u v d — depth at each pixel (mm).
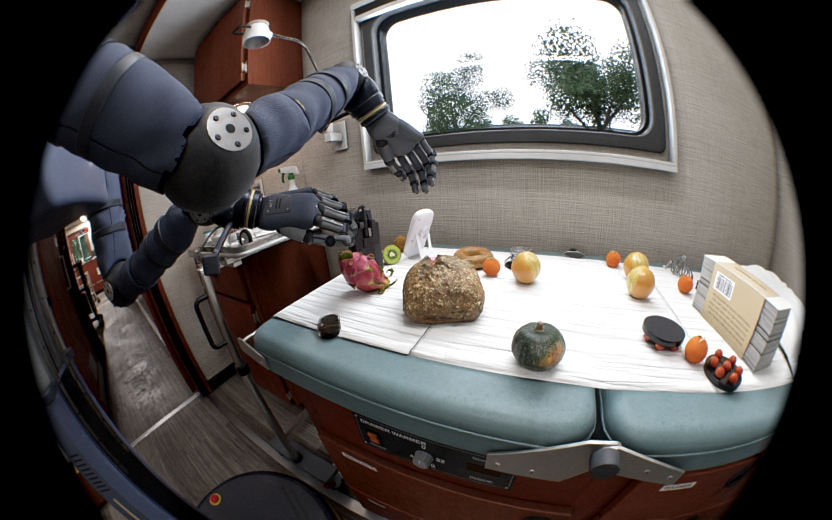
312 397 509
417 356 369
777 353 135
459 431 280
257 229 826
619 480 253
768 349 132
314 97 245
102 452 153
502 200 818
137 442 798
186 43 674
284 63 819
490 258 596
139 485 205
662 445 171
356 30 725
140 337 1901
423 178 507
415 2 619
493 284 561
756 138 247
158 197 950
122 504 136
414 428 320
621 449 182
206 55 729
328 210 381
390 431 416
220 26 630
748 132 267
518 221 820
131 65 63
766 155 234
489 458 273
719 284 269
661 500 204
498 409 270
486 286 555
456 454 366
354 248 629
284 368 425
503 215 835
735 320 219
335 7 725
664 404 205
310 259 1169
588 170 656
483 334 401
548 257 683
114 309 2703
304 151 1085
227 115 143
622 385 252
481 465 353
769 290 153
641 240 646
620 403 236
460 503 412
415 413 305
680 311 353
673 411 191
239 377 1457
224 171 150
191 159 129
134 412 998
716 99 313
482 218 871
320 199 382
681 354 261
